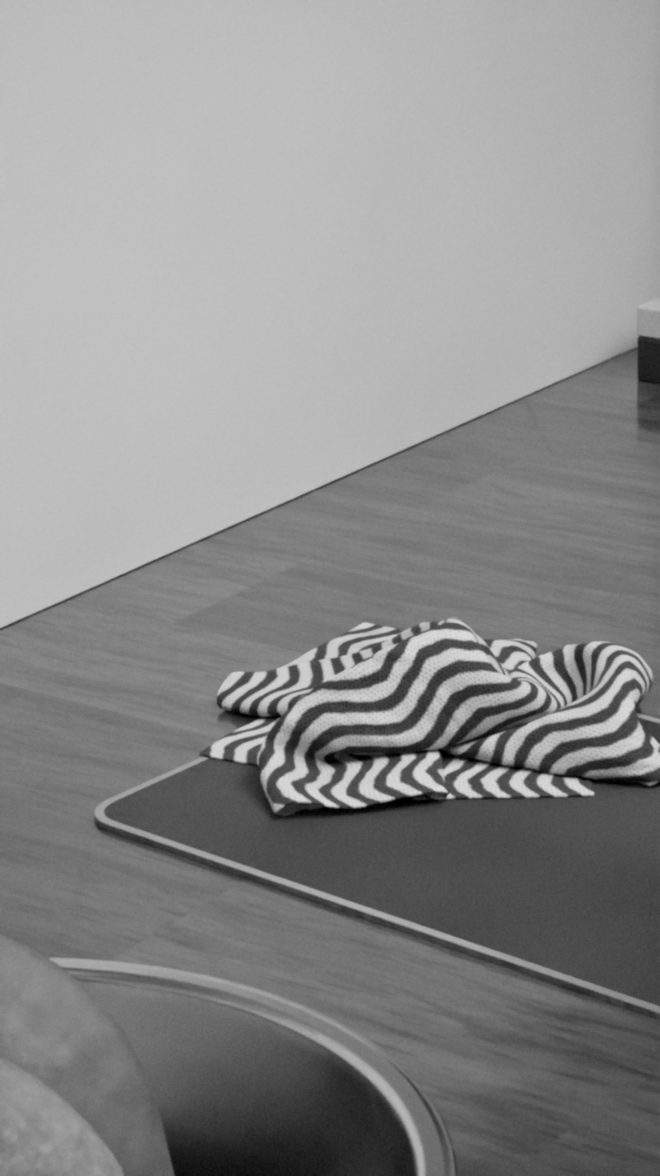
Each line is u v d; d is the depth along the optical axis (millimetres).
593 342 2178
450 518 1863
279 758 1465
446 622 1489
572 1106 1171
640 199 2198
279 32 1816
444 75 1966
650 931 1306
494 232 2047
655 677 1598
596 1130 1153
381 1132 951
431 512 1876
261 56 1806
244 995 1009
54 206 1678
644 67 2170
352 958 1298
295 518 1873
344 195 1899
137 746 1531
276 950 1307
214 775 1485
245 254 1826
